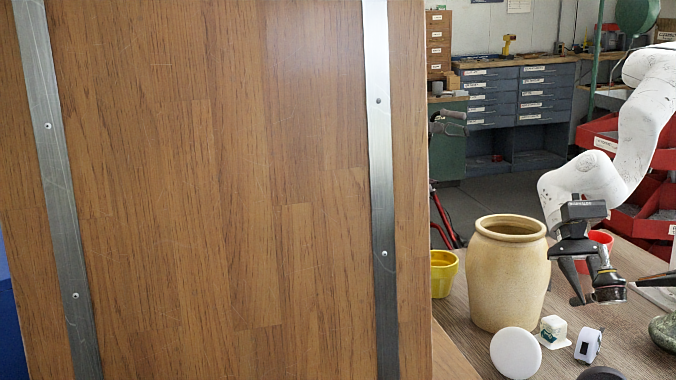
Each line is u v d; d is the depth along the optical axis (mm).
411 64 713
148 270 688
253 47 665
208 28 649
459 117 2770
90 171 650
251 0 654
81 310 676
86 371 692
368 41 692
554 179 1160
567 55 4985
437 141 4545
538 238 1249
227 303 719
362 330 770
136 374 710
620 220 2355
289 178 706
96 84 634
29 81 616
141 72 642
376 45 696
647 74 1161
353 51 693
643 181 2528
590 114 2993
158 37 639
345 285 751
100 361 694
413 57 712
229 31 655
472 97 4765
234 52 661
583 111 5476
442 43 4592
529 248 1245
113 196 661
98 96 637
